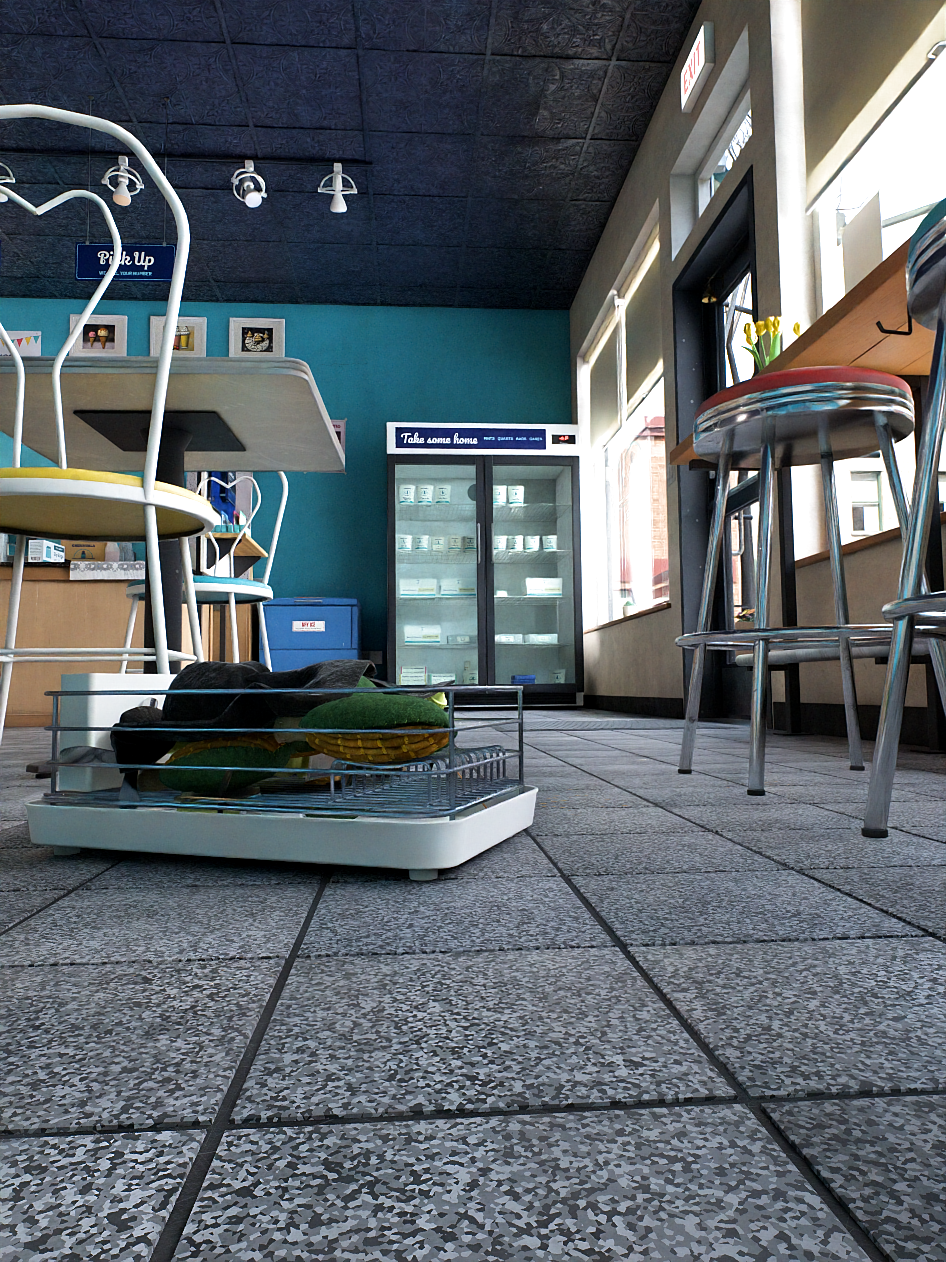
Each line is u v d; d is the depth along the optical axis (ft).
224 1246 0.836
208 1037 1.336
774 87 10.216
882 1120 1.060
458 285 21.502
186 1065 1.237
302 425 6.059
